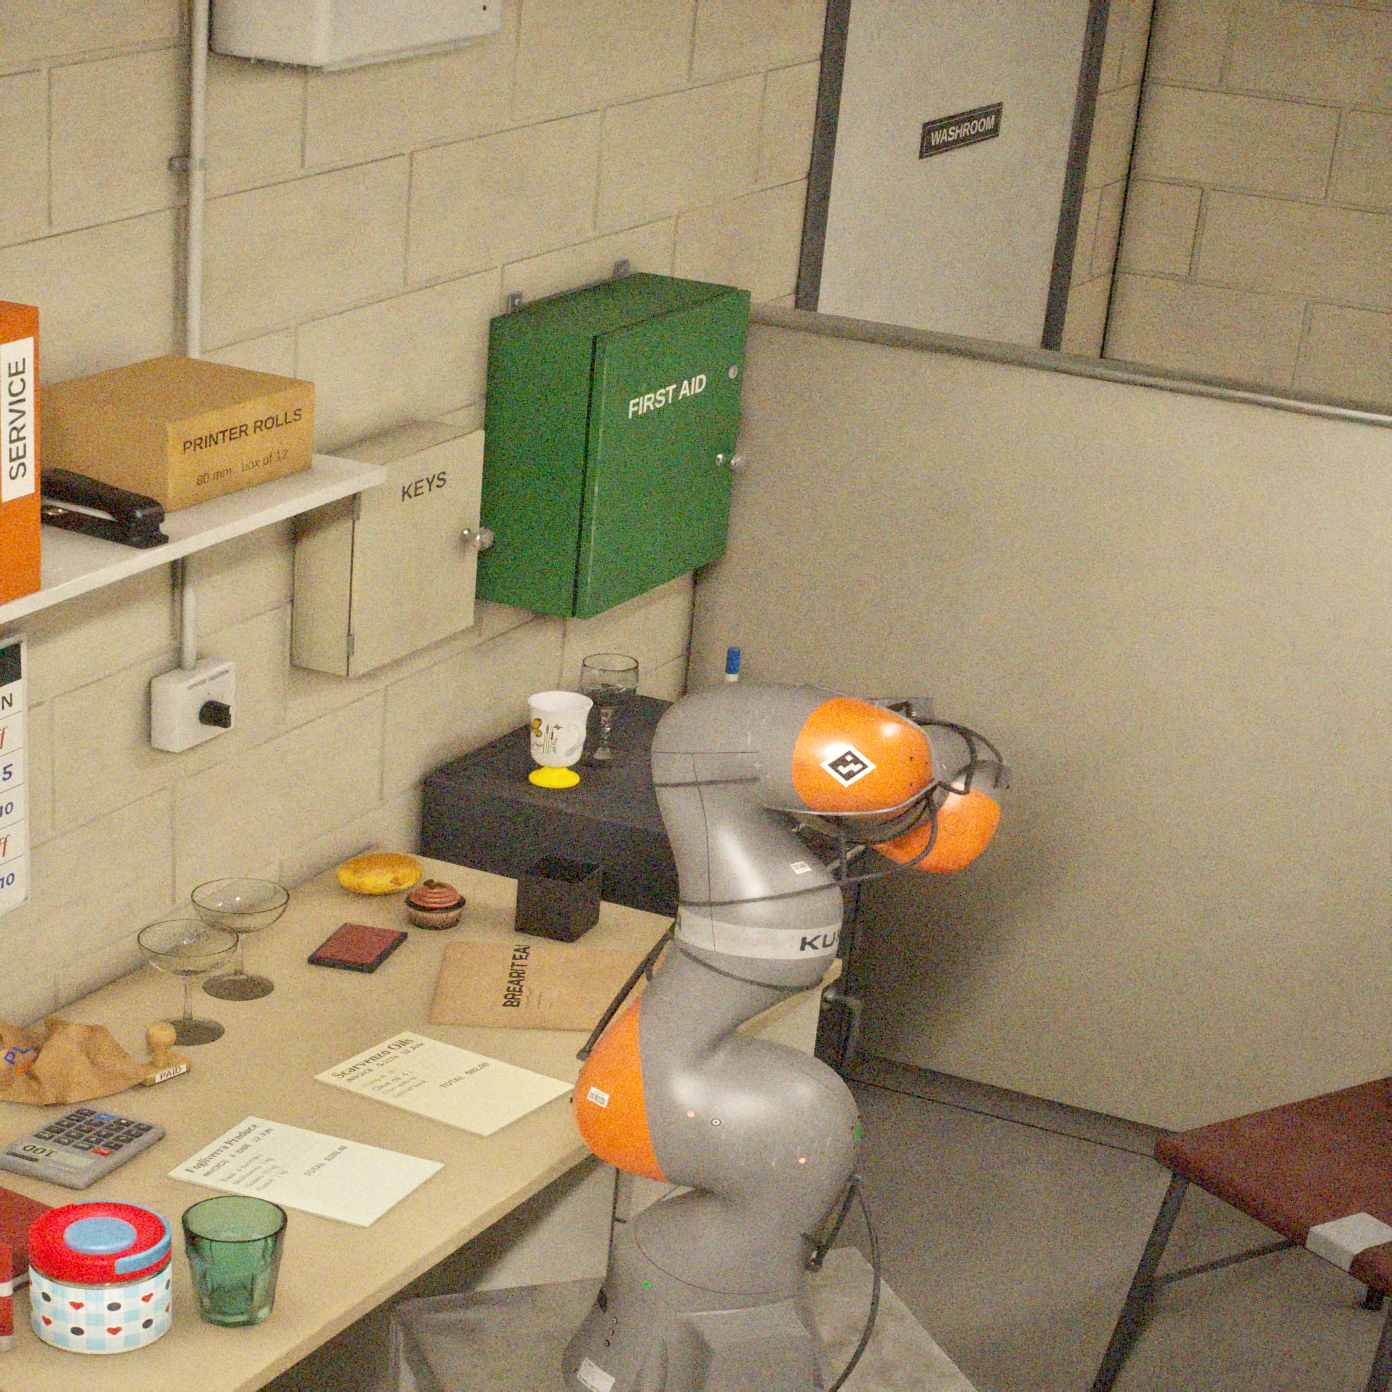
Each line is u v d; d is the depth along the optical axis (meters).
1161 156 5.446
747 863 2.829
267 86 3.334
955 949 4.605
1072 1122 4.759
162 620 3.479
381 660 3.731
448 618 3.831
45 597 2.838
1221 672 4.242
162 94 3.190
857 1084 4.840
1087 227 5.397
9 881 3.365
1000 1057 4.646
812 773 2.776
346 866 3.852
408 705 3.984
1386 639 4.118
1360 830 4.244
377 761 3.964
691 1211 2.967
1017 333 5.292
